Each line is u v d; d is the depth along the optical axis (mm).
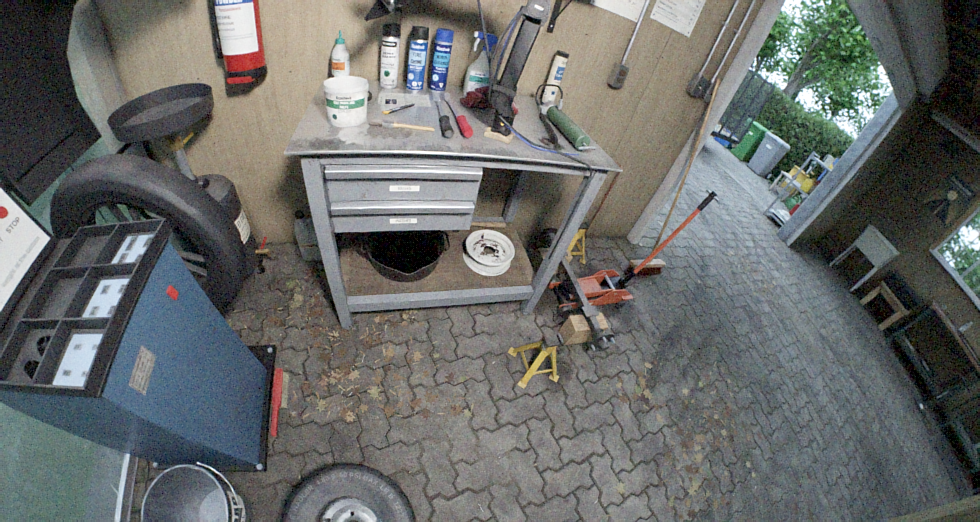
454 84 1188
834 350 2008
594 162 932
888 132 1813
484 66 1152
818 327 2175
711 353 1687
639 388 1437
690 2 1006
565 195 1831
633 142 1611
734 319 1951
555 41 1114
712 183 3795
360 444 1049
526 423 1239
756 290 2283
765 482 1152
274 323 1274
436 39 947
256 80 945
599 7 1015
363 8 874
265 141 1144
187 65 797
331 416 1086
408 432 1117
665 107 1455
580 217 1124
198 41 754
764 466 1214
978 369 1235
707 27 1106
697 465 1196
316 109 832
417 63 978
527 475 1089
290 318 1314
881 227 2731
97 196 462
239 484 828
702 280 2171
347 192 826
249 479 850
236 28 681
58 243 424
